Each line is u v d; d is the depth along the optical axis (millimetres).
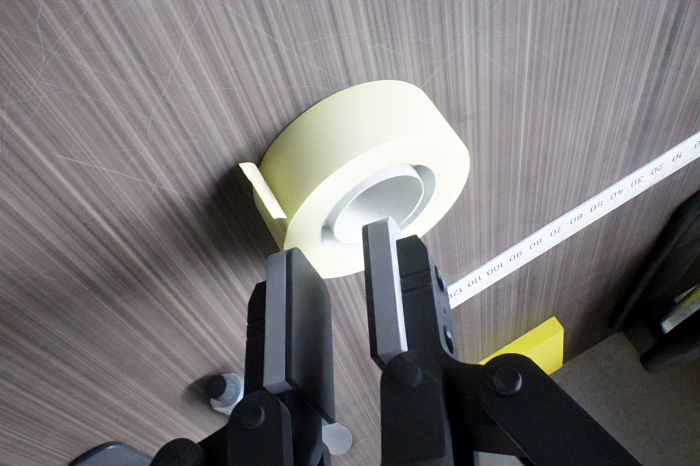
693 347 422
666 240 403
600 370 1099
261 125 184
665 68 262
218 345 260
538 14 203
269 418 154
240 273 231
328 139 182
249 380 168
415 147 187
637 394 1077
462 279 317
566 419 130
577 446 126
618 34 230
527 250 326
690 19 244
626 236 380
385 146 181
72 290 198
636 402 1072
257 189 185
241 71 167
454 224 276
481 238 297
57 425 249
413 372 145
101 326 217
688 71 272
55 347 214
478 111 226
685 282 513
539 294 384
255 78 171
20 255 178
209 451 161
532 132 251
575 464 125
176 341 244
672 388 1073
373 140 180
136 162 173
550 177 285
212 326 248
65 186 168
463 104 219
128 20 143
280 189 188
